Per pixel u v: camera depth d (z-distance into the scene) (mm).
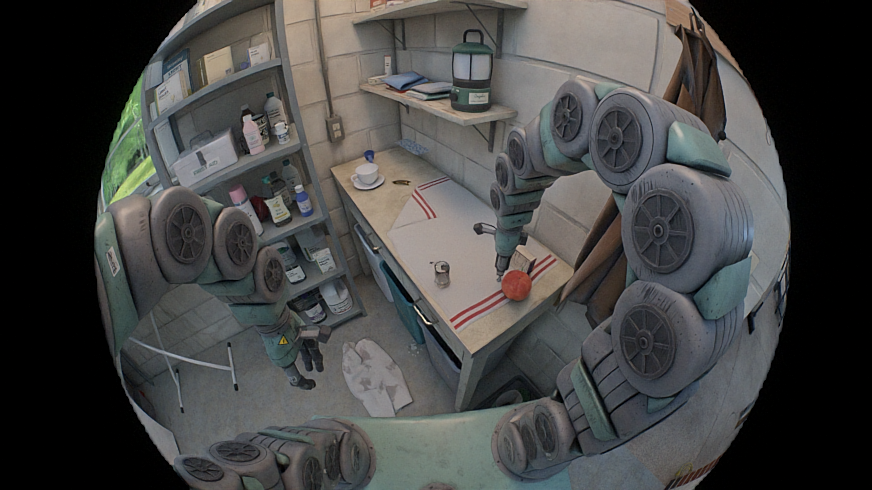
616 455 952
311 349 424
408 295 1601
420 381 1356
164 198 117
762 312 1316
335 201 1433
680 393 130
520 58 612
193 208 149
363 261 1782
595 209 640
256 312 271
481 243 872
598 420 189
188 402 1029
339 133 1163
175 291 1019
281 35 550
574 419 233
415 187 1124
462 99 656
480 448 451
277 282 286
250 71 567
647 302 143
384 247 894
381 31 982
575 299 580
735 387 936
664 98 288
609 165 171
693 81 206
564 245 789
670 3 180
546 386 1204
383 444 456
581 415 223
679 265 115
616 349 172
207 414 1022
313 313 1417
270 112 862
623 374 162
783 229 157
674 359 114
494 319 669
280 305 303
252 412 1120
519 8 503
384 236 899
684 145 110
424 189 1108
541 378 1218
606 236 471
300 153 1142
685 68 202
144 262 95
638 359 146
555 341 1013
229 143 703
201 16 286
